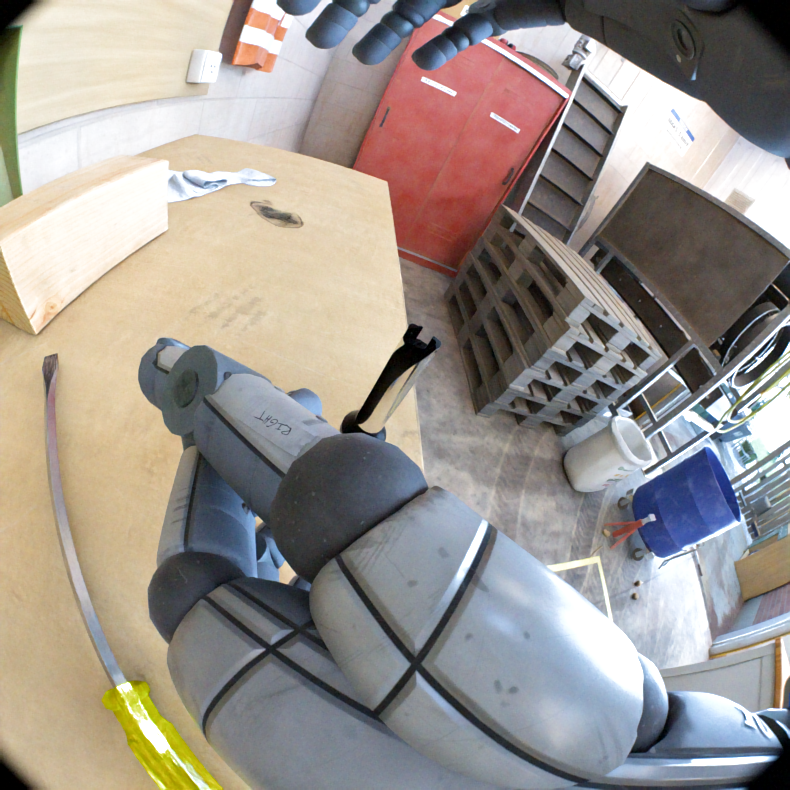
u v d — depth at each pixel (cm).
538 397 155.8
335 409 23.8
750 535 281.3
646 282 170.3
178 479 5.2
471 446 154.5
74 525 11.2
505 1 5.1
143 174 20.0
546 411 166.6
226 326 24.3
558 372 150.9
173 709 8.3
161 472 15.7
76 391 15.3
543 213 209.2
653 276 165.8
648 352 131.1
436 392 168.4
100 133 27.9
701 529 115.0
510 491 146.5
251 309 26.6
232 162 49.8
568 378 150.7
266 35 45.8
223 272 28.2
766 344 117.8
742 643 96.7
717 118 128.1
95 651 7.5
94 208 16.3
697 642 123.6
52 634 7.2
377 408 14.0
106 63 17.7
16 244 10.2
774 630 76.2
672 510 131.8
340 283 34.5
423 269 260.3
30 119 12.4
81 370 16.2
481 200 218.0
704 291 127.5
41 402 13.5
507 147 181.0
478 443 157.8
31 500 10.3
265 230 36.1
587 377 144.5
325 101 182.3
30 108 11.3
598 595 125.3
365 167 194.9
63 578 9.3
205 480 5.1
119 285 21.8
